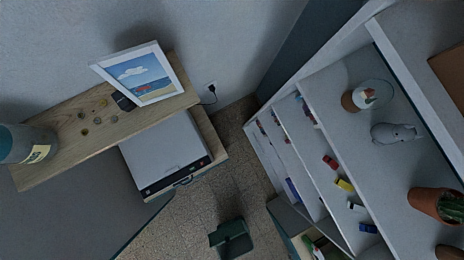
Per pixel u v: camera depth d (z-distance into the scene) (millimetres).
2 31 301
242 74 1136
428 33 253
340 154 494
